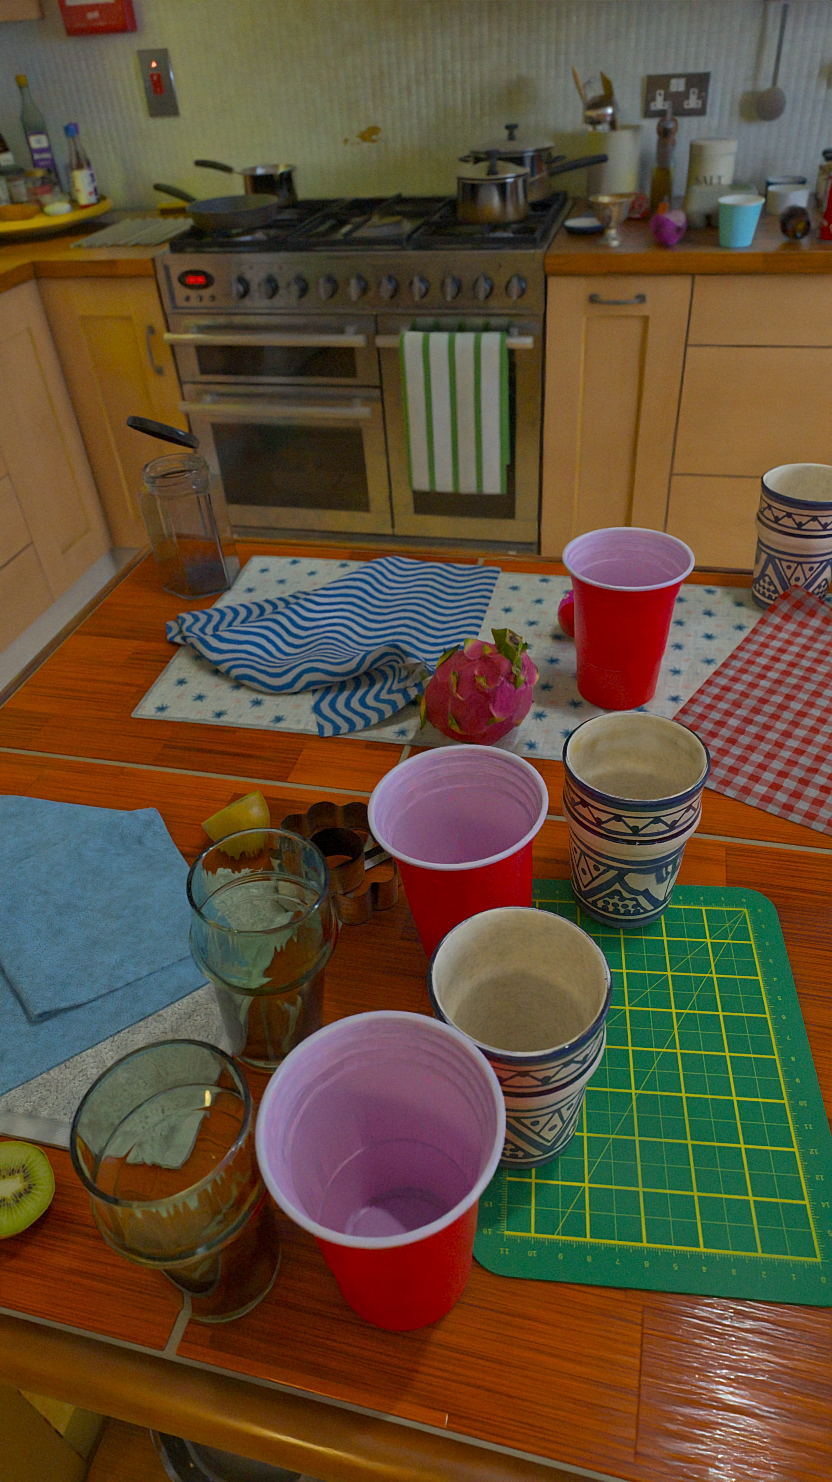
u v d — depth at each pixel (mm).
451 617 858
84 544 2555
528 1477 364
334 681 769
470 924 433
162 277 2164
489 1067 367
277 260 2078
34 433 2315
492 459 2174
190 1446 873
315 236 2237
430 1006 534
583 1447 370
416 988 545
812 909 572
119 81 2475
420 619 858
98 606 920
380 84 2338
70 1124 487
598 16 2152
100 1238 444
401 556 960
